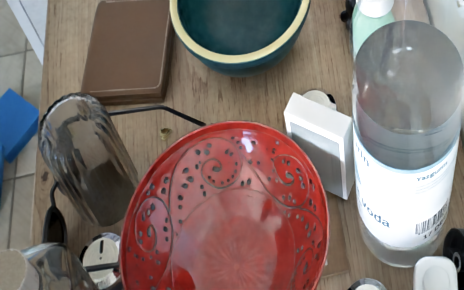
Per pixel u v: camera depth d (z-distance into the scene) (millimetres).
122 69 723
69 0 794
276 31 748
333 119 594
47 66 750
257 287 614
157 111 719
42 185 681
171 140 702
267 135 624
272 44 668
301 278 587
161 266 596
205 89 730
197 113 716
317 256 579
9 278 469
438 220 585
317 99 696
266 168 634
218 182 638
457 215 655
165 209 613
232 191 641
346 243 644
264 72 739
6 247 1592
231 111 716
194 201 630
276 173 631
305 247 602
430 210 559
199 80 736
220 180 638
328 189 661
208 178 634
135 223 587
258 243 634
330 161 621
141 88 710
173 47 758
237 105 720
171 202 618
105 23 753
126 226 577
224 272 621
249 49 743
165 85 725
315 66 741
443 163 517
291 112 598
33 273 481
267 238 634
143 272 578
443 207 577
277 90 727
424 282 532
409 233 576
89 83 715
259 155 633
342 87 727
